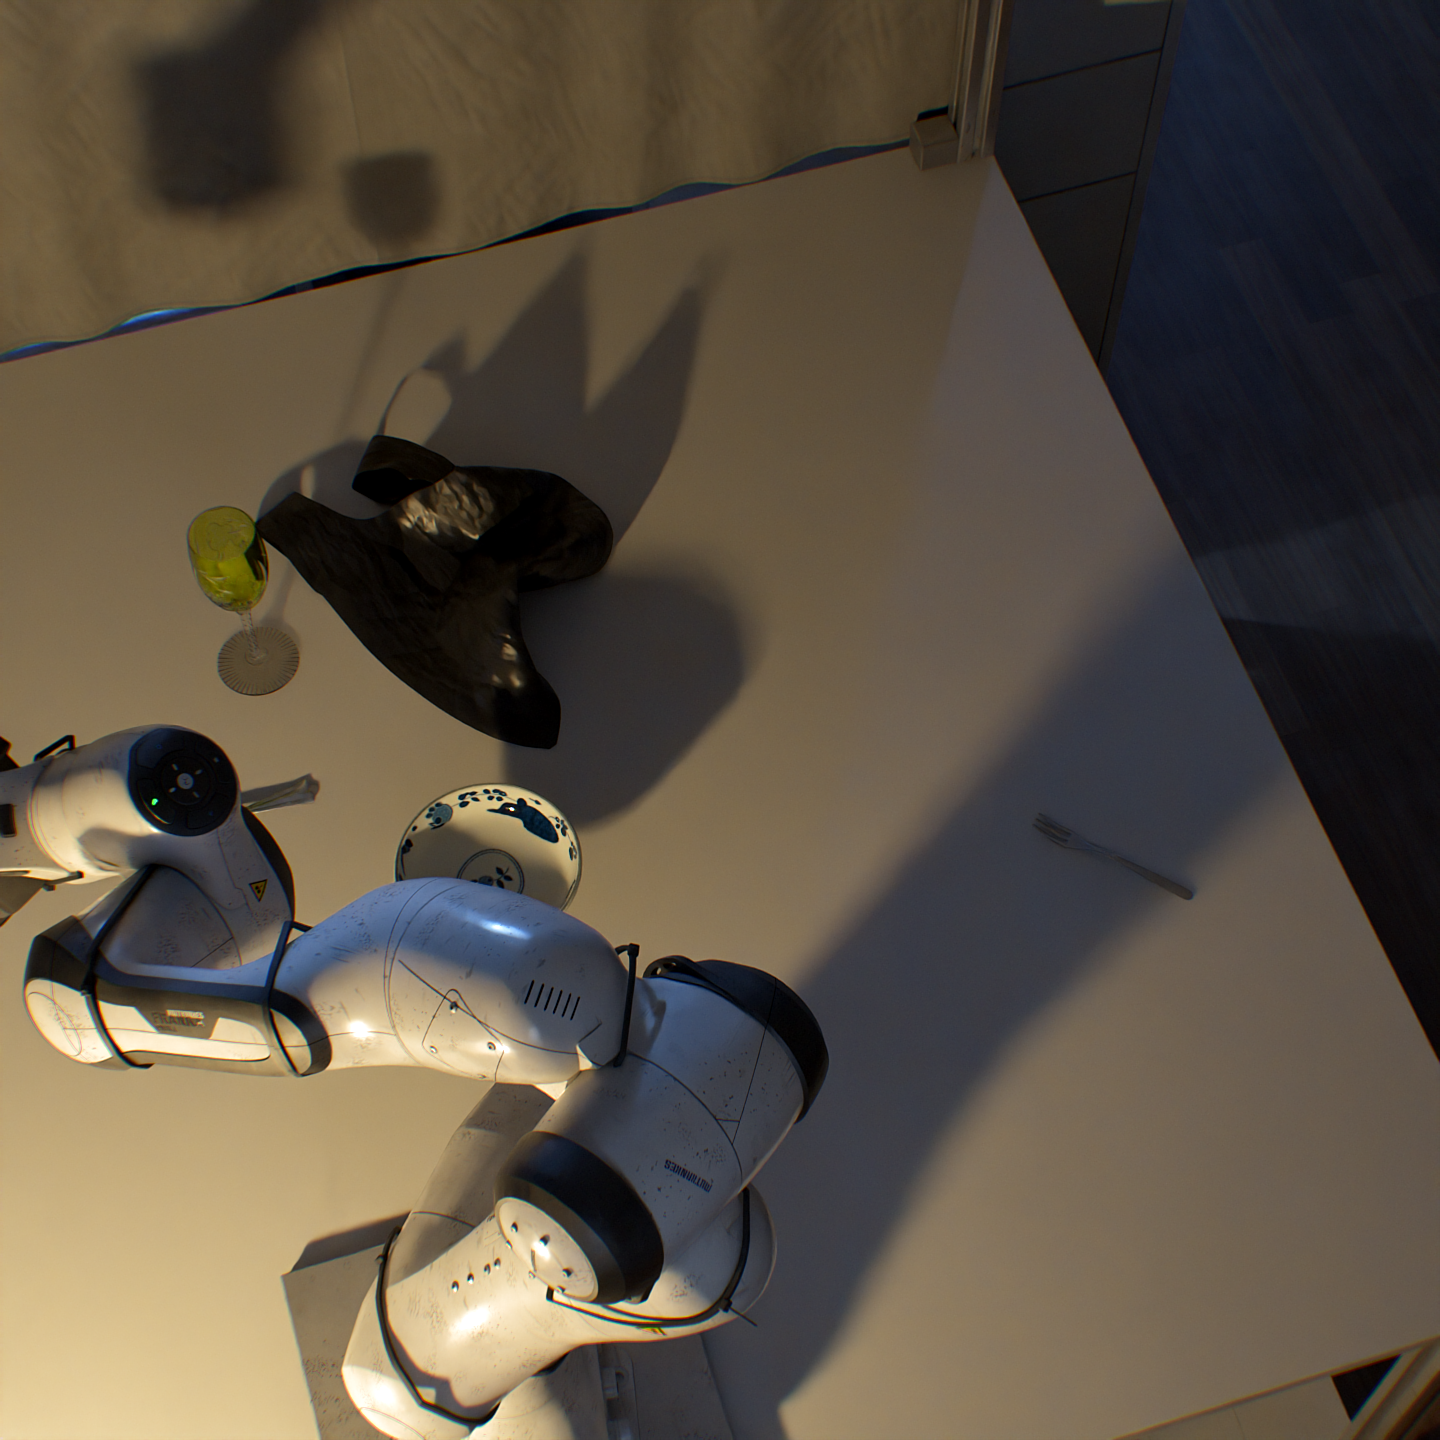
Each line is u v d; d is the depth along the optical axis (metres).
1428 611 3.395
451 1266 1.647
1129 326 3.630
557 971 1.433
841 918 2.261
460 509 2.436
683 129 2.607
